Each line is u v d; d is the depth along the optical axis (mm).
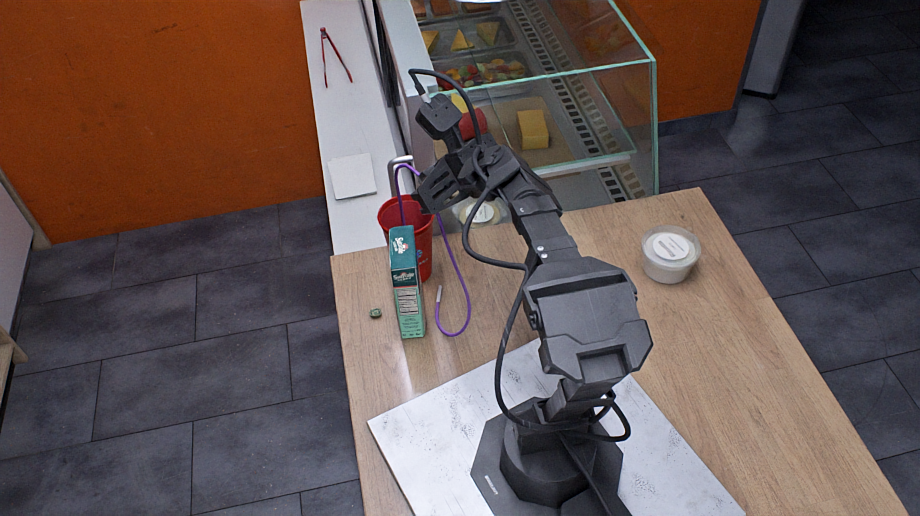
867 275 2439
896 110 3028
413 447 1057
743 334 1184
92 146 2408
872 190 2712
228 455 2079
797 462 1033
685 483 1005
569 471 937
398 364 1169
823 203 2674
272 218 2720
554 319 653
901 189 2710
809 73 3222
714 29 2630
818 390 1109
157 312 2439
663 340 1182
